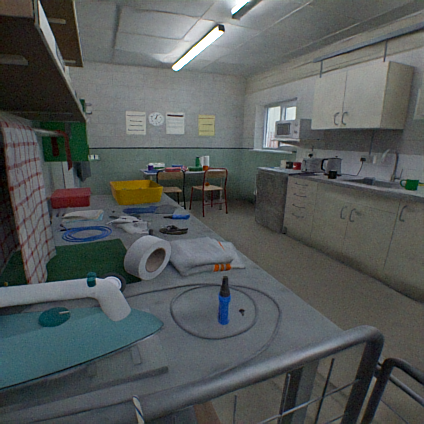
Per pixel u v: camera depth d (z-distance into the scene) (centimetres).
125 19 233.5
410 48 215.8
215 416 87.3
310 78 323.5
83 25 245.0
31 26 20.5
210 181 489.6
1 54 27.0
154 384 35.0
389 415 101.5
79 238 87.6
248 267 70.5
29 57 28.6
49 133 74.4
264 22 237.1
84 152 157.2
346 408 40.6
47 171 160.6
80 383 33.3
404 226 182.4
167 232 91.7
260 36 271.0
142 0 199.8
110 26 248.4
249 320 49.1
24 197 40.7
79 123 151.9
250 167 475.3
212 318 49.5
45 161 150.7
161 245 63.1
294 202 289.5
